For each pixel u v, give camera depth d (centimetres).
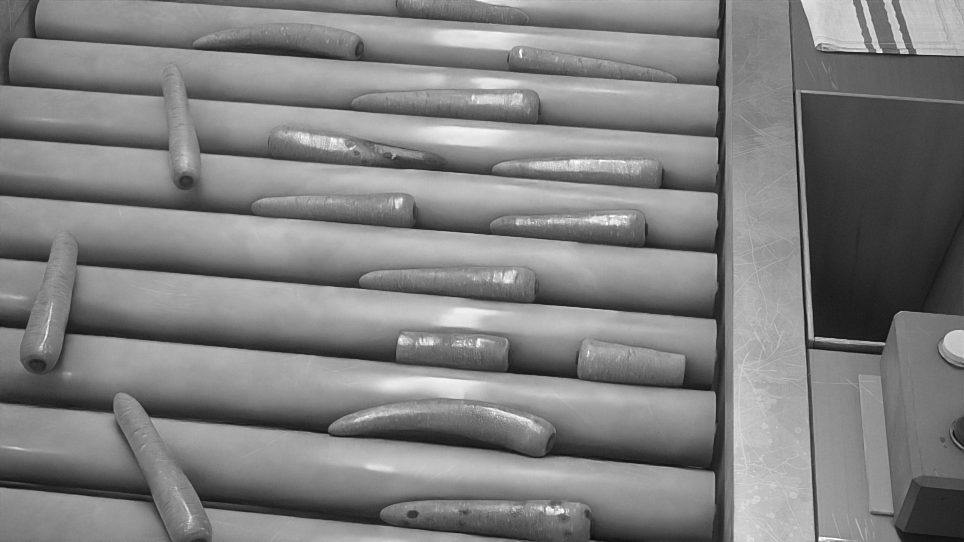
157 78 135.0
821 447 96.0
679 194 121.3
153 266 119.8
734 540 90.6
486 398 105.9
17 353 109.4
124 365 108.5
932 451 88.1
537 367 111.4
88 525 98.3
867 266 134.5
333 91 133.4
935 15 129.6
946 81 123.6
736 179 114.7
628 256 115.9
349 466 101.6
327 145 125.4
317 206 120.4
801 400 98.6
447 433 104.7
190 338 114.3
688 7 140.6
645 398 105.5
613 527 100.0
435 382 106.8
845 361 101.3
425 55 137.9
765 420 97.4
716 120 130.0
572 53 136.4
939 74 124.3
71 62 135.8
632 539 100.6
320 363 108.4
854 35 127.6
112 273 115.3
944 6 130.6
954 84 123.3
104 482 103.9
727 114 125.5
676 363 107.0
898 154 125.2
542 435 101.6
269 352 109.9
